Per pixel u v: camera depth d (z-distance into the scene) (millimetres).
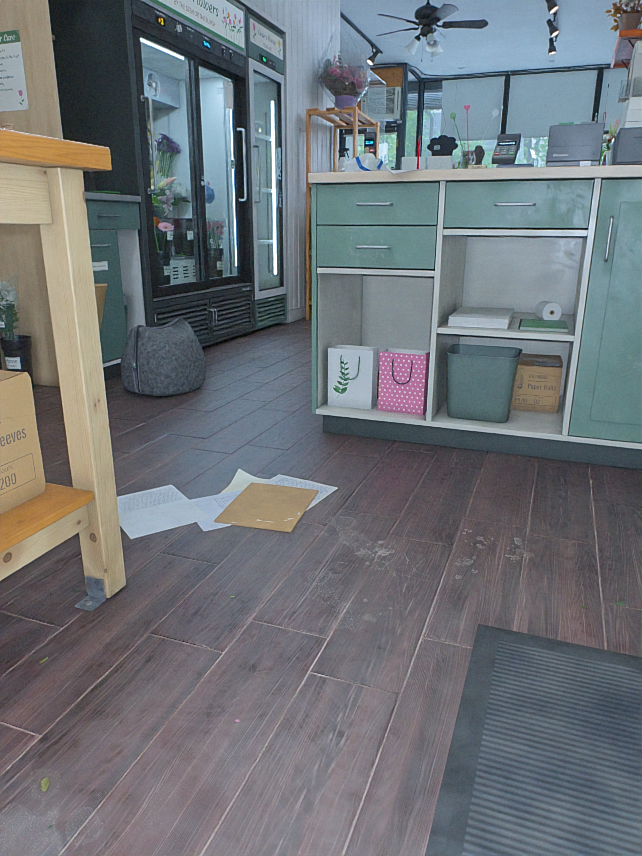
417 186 1990
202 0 3537
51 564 1458
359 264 2128
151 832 811
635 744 948
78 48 3105
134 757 927
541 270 2449
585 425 2024
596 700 1037
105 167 1107
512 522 1679
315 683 1080
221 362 3664
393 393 2294
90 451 1213
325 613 1278
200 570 1436
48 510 1152
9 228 2908
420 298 2646
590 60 8484
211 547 1540
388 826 821
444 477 1981
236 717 1004
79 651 1158
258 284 4613
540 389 2302
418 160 2233
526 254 2452
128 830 813
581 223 1859
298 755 932
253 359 3754
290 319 5221
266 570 1438
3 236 2934
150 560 1478
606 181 1805
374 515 1716
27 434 1173
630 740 955
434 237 2017
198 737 964
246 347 4129
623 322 1895
